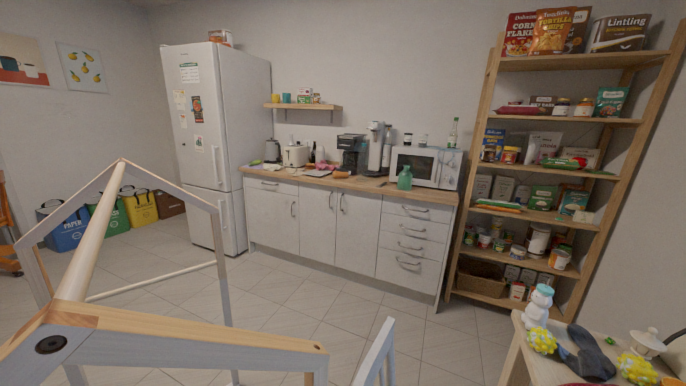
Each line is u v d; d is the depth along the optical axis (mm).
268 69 2307
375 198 1706
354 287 1992
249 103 2157
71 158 2431
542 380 596
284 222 2106
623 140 1413
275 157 2273
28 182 2200
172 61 1935
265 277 2064
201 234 2376
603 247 1429
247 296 1840
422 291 1747
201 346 241
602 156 1525
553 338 653
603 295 1366
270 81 2358
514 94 1661
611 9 1386
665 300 1017
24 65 2071
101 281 1928
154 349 214
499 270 1877
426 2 1725
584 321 1485
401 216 1663
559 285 1820
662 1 1299
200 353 242
